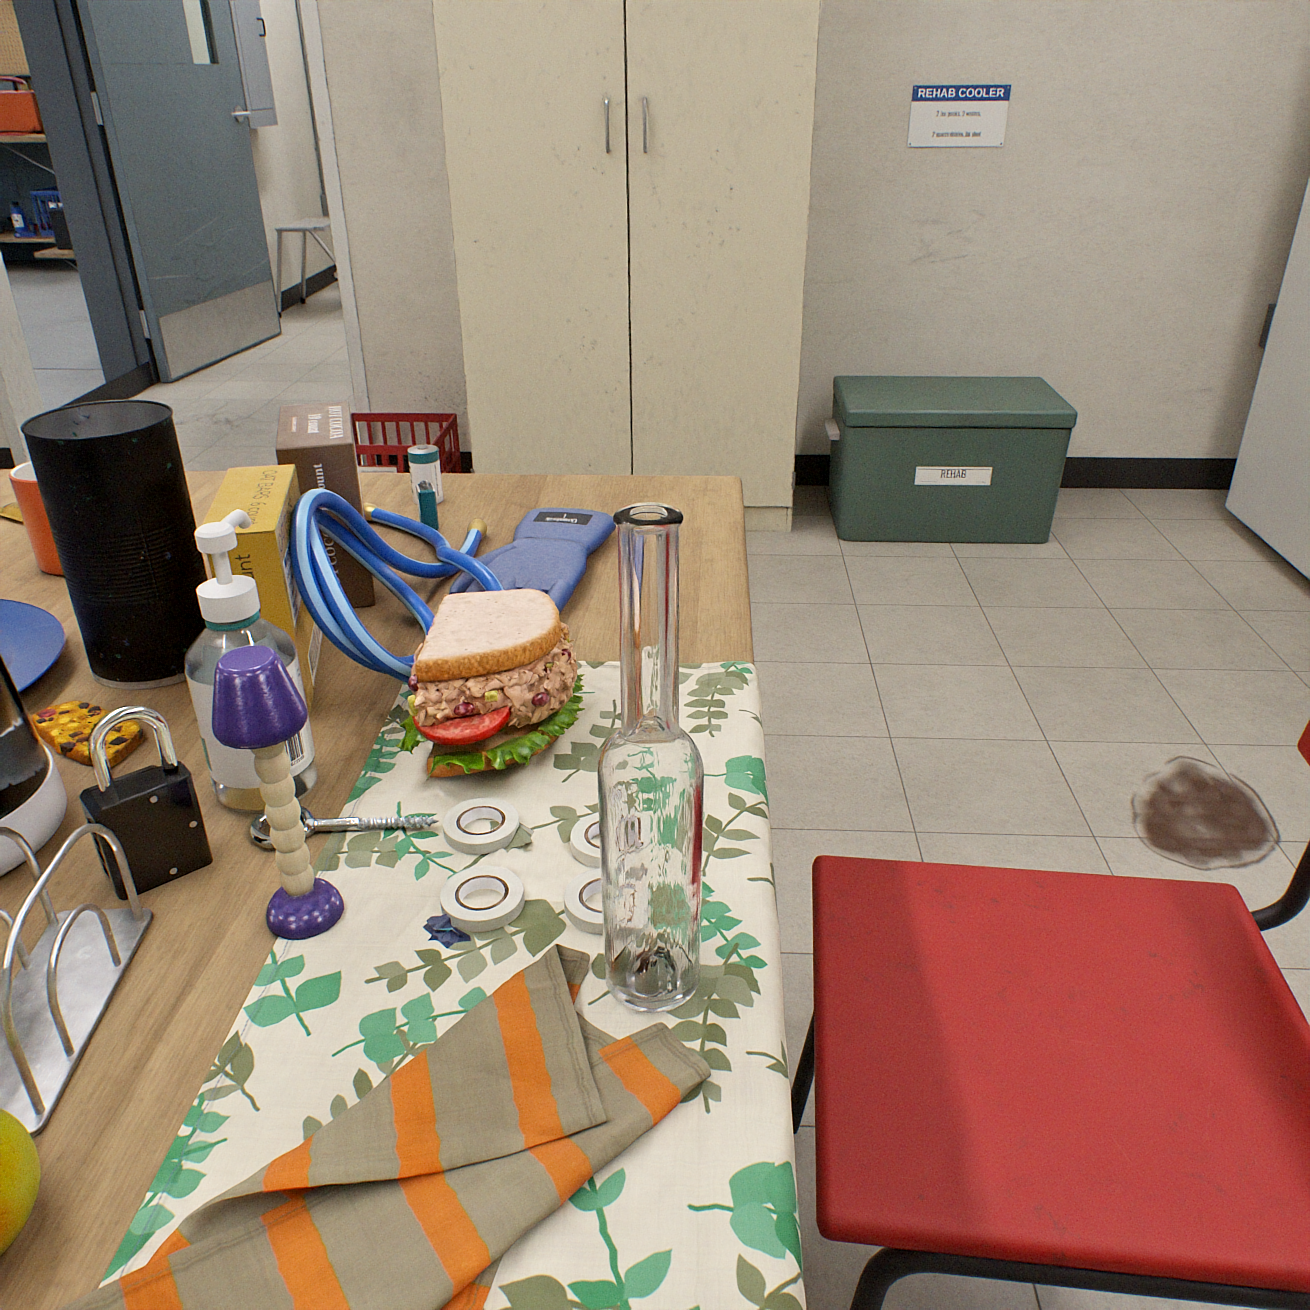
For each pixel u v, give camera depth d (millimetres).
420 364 3354
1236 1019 930
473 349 2908
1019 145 2986
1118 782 2024
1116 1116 846
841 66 2918
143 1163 480
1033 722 2211
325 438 916
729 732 781
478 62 2587
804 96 2586
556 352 2900
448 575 1022
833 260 3151
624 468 3043
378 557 954
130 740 769
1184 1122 840
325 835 684
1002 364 3265
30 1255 443
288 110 6071
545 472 3060
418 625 942
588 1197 463
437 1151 473
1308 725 991
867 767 2074
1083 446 3370
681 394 2937
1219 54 2861
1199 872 1798
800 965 1618
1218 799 1975
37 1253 444
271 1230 447
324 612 782
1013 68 2900
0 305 3414
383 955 590
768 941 598
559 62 2578
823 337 3255
